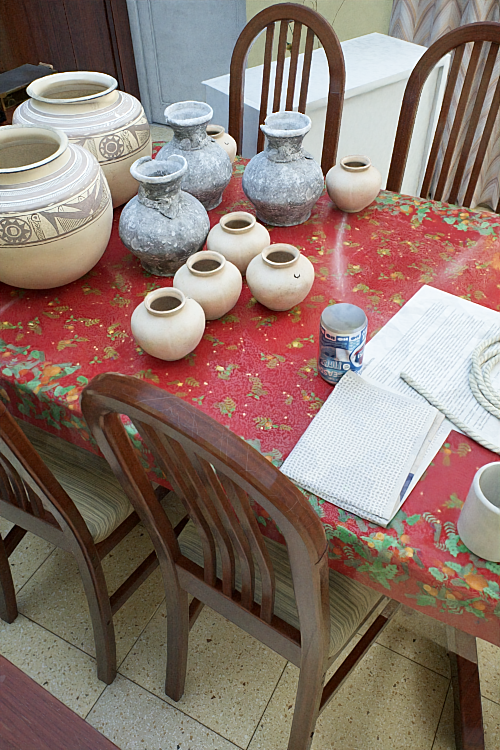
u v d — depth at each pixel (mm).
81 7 2981
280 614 1001
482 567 740
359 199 1294
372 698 1346
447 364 993
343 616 995
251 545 794
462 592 725
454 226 1295
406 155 1598
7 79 2447
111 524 1144
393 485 814
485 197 2805
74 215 1025
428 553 754
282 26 1575
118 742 1298
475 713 1246
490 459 855
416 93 1506
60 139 1059
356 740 1290
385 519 780
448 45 1430
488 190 2778
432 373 979
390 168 1627
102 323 1092
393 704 1337
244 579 940
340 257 1223
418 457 849
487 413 915
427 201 1369
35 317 1108
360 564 798
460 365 990
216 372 994
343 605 1007
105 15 3132
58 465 1224
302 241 1268
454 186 1559
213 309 1039
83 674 1397
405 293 1133
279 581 1036
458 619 753
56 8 2855
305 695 1030
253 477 555
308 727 1085
